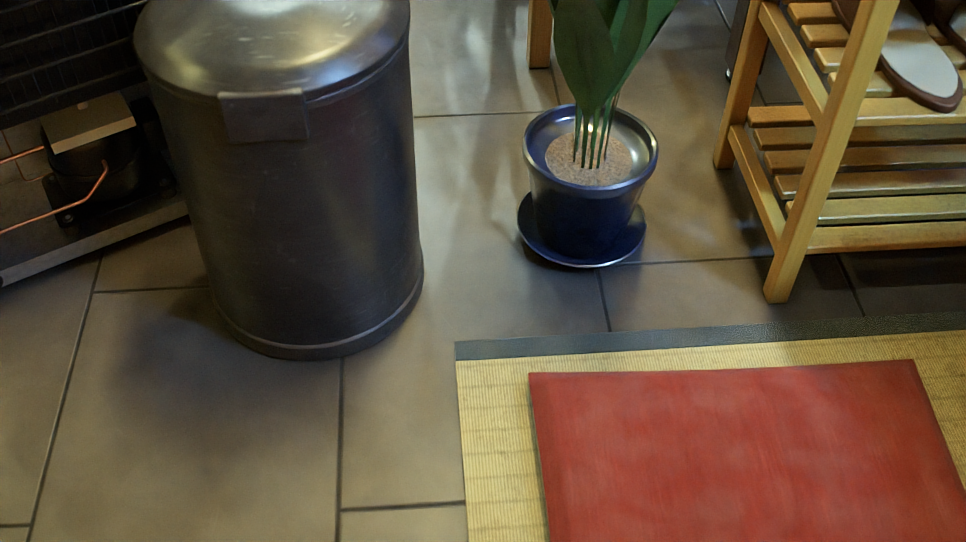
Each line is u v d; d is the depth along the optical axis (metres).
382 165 0.858
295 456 0.920
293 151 0.786
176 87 0.750
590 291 1.070
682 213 1.159
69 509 0.877
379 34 0.780
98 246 1.090
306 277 0.903
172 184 1.139
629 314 1.046
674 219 1.151
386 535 0.862
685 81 1.350
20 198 1.151
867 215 1.029
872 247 1.001
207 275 1.086
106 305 1.054
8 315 1.043
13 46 0.875
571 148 1.063
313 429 0.941
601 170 1.037
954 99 0.866
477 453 0.918
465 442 0.927
